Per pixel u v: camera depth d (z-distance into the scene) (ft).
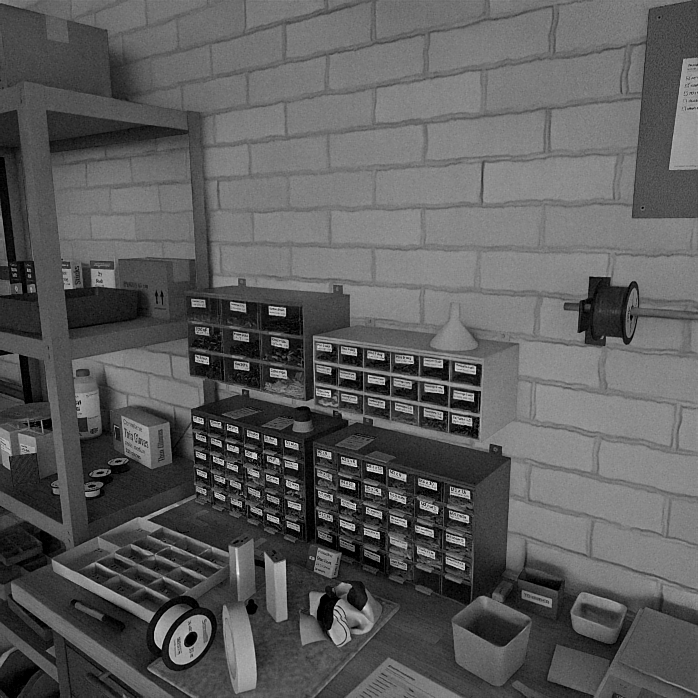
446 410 3.266
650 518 3.189
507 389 3.390
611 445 3.246
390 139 3.737
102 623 3.276
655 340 3.032
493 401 3.246
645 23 2.832
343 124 3.924
